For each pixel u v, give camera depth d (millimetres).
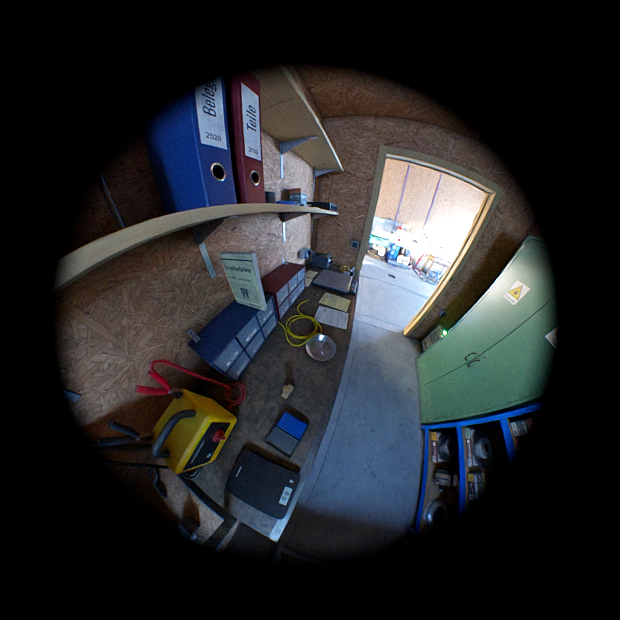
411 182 2434
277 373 522
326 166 638
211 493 159
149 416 215
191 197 134
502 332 361
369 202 871
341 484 556
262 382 488
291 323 737
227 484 189
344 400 1114
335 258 1427
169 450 139
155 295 232
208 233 270
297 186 648
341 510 393
